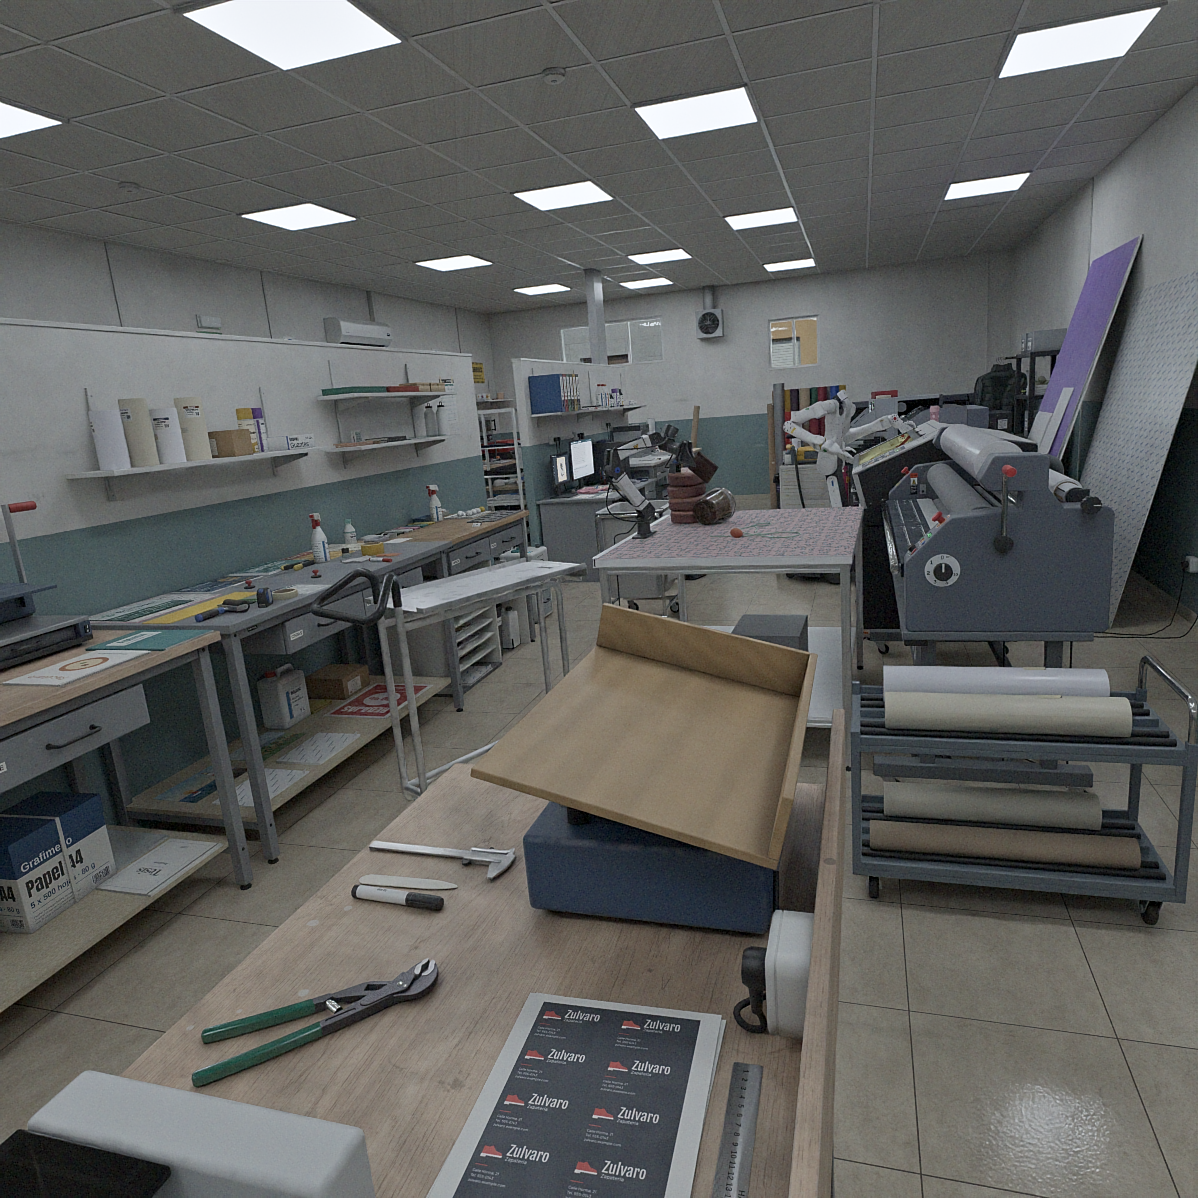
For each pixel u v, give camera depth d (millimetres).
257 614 2831
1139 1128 1658
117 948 2527
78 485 3002
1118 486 5183
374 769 3685
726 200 6471
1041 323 8705
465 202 5890
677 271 9845
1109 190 6281
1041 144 5605
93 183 4785
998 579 2698
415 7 3057
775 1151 694
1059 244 7881
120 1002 2281
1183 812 2105
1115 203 6136
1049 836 2311
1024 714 2215
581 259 8529
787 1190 659
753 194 6372
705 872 951
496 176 5308
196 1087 813
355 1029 874
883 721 2407
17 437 2787
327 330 8677
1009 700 2243
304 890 2761
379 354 4882
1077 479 7242
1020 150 5713
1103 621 2637
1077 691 2359
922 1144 1661
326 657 4375
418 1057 828
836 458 6370
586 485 8233
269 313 7859
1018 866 2330
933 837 2385
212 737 2665
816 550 3226
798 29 3508
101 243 6146
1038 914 2335
